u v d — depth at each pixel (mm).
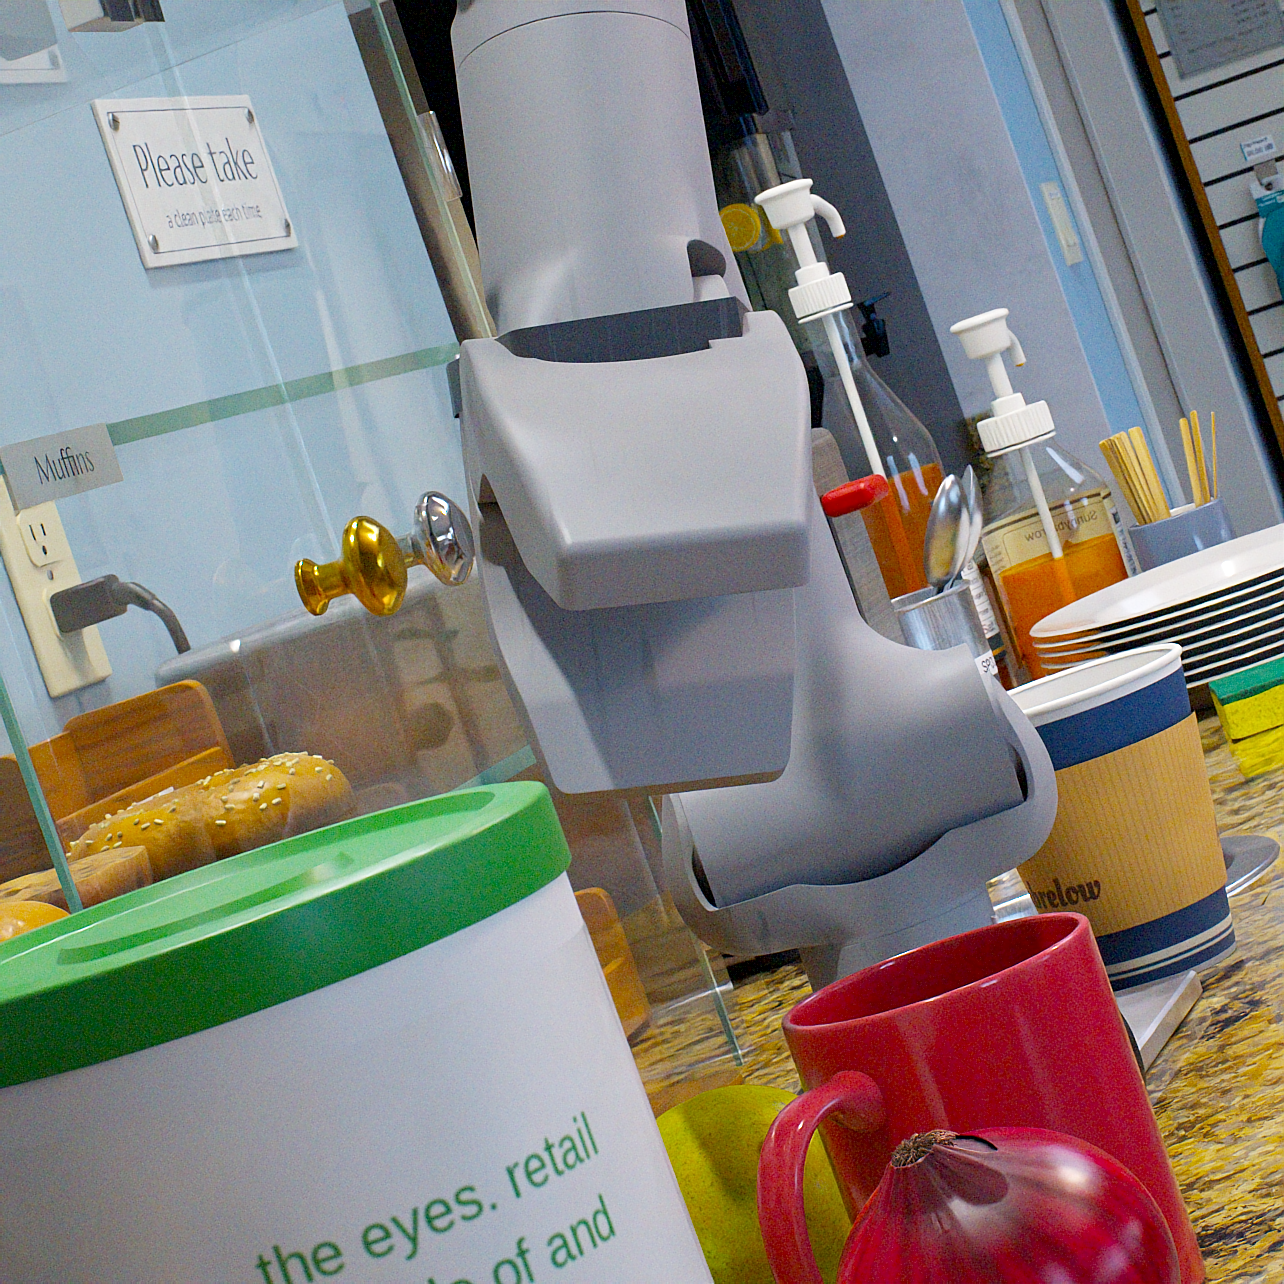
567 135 978
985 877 1194
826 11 4954
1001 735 1186
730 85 4448
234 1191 495
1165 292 6108
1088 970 901
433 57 4542
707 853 1183
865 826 1185
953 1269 761
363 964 502
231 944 496
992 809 1191
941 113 4926
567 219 970
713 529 892
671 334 955
